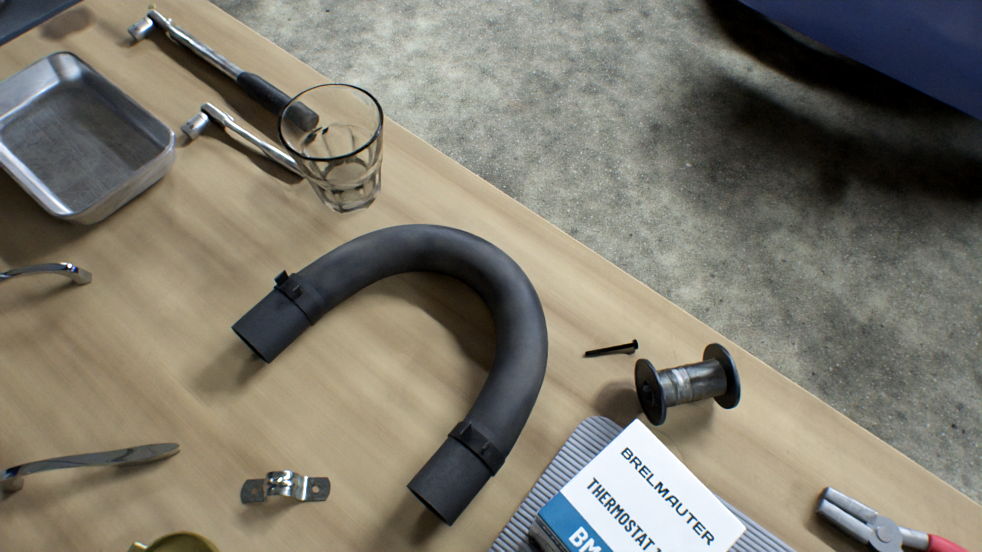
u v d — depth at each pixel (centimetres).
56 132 58.5
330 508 42.7
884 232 153.3
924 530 42.5
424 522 42.4
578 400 47.0
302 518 42.3
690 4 197.8
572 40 187.9
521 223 55.2
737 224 153.8
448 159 58.9
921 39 106.4
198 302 50.7
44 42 66.7
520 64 182.1
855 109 175.1
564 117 171.4
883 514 43.0
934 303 143.2
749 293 143.8
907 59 111.4
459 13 193.6
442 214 55.6
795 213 155.9
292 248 53.5
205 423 45.6
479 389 47.3
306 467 44.1
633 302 51.3
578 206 155.9
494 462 41.1
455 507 39.7
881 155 166.3
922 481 44.2
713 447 45.3
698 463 44.7
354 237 54.2
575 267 53.0
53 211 50.3
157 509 42.5
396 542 41.7
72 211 53.8
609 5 196.8
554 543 35.6
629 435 36.6
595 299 51.4
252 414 46.0
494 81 178.3
